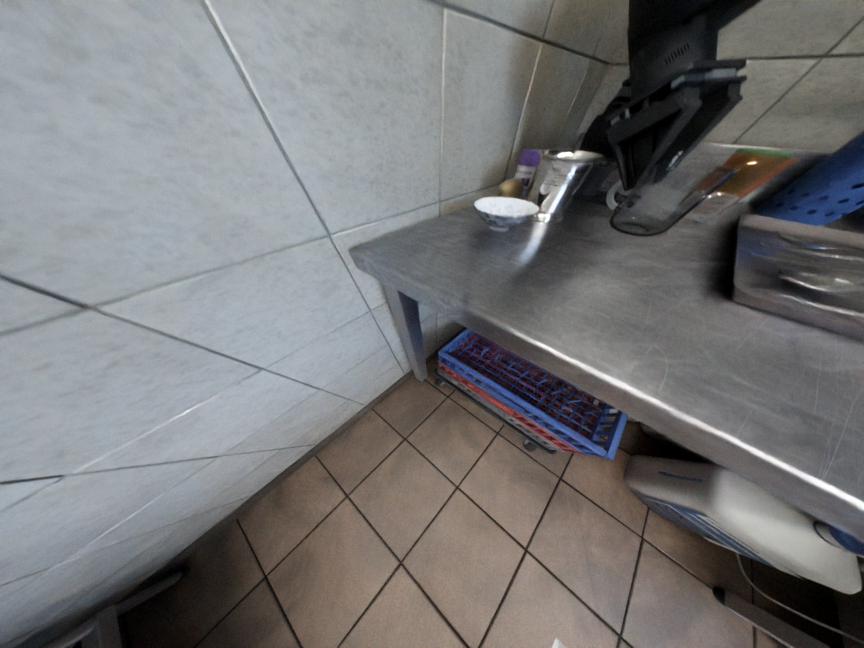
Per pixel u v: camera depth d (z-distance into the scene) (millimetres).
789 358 161
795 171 374
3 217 117
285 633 504
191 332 220
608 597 553
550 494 697
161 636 498
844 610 465
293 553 594
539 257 259
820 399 138
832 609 548
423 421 848
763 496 472
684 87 209
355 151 215
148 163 137
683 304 203
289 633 505
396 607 535
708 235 316
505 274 231
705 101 231
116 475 269
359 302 377
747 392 141
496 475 729
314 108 173
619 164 268
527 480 721
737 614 517
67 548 291
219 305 222
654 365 154
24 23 93
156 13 110
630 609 541
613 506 679
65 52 102
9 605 288
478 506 673
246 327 259
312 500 672
